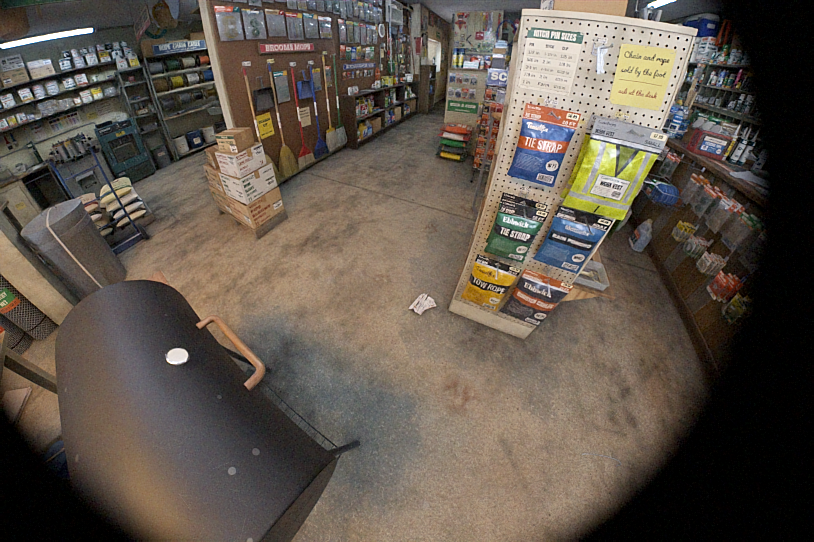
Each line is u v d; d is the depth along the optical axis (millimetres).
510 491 515
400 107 4924
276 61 2354
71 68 2321
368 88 4108
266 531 139
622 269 1299
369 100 3875
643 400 609
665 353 734
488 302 997
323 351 1151
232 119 2145
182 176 3421
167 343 360
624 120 480
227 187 1907
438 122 5156
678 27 298
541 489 489
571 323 1074
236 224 2185
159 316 418
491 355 1031
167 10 2126
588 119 546
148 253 1847
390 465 674
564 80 543
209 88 4675
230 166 1731
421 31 5069
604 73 467
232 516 145
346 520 508
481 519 458
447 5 4674
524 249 749
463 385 927
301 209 2394
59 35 1733
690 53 323
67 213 1103
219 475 184
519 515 437
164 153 3849
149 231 2151
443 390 922
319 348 1166
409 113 5548
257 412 311
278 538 177
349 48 3309
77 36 2323
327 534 467
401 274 1598
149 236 2074
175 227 2205
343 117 3665
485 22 4927
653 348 784
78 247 1170
